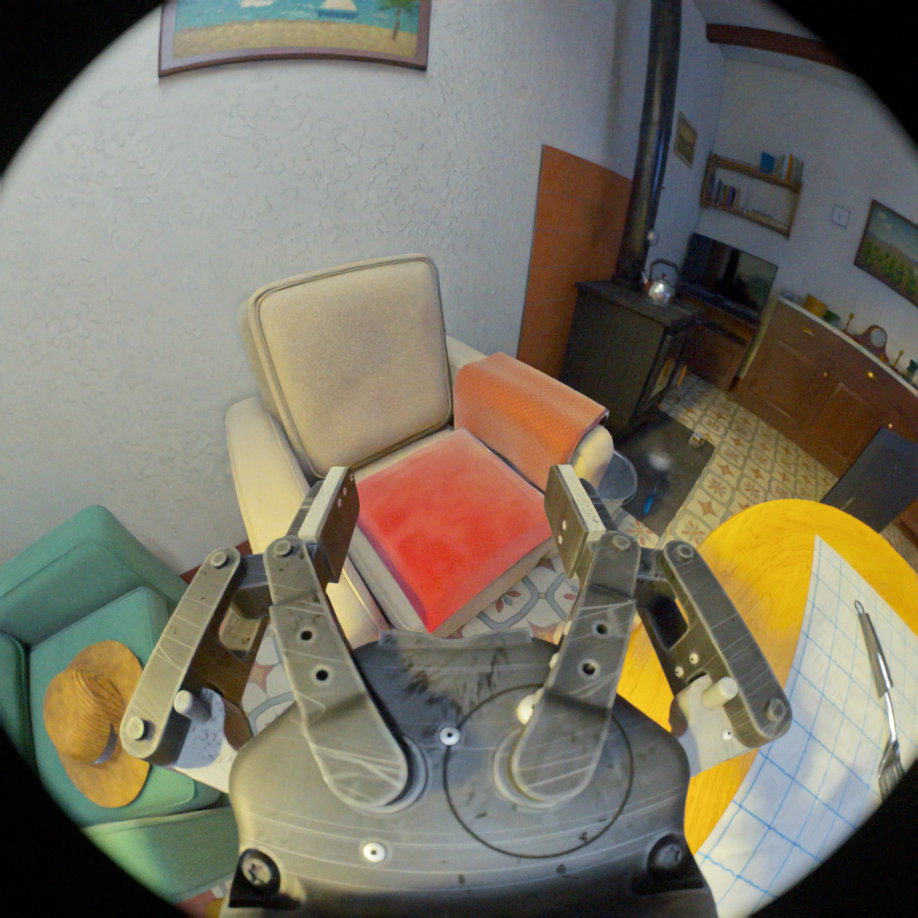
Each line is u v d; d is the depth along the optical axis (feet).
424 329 2.266
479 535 1.781
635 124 2.966
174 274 1.445
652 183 2.849
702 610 0.189
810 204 3.463
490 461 2.185
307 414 1.959
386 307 1.989
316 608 0.180
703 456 4.964
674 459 4.863
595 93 2.320
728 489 4.403
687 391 6.700
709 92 3.141
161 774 0.678
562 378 4.853
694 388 6.863
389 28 1.036
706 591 0.203
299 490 1.686
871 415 3.558
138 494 1.967
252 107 1.052
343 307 1.795
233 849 0.549
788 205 3.948
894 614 0.542
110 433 1.578
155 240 1.211
